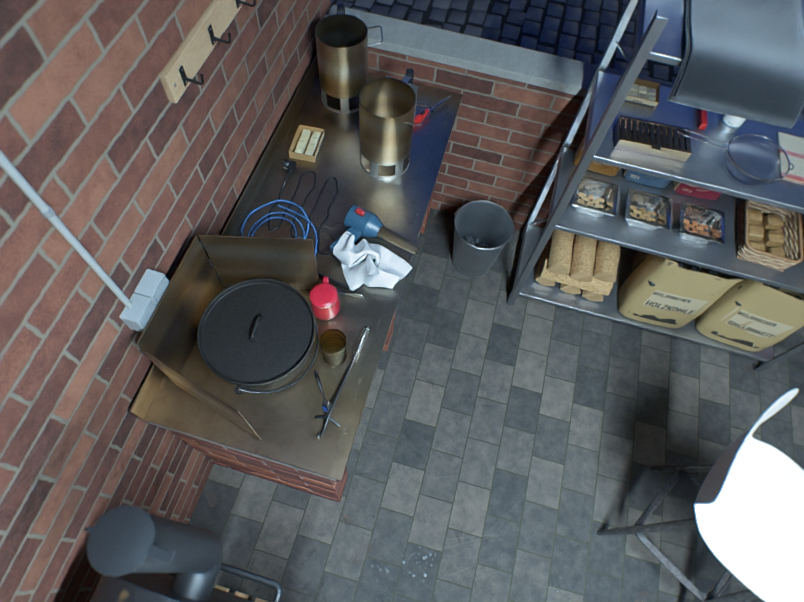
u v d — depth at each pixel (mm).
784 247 2111
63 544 1348
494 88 2190
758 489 1702
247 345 1477
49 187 993
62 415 1210
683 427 2489
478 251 2522
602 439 2445
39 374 1101
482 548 2213
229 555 2155
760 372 2635
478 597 2130
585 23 3842
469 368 2572
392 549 2195
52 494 1250
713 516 1653
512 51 2143
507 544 2224
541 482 2345
